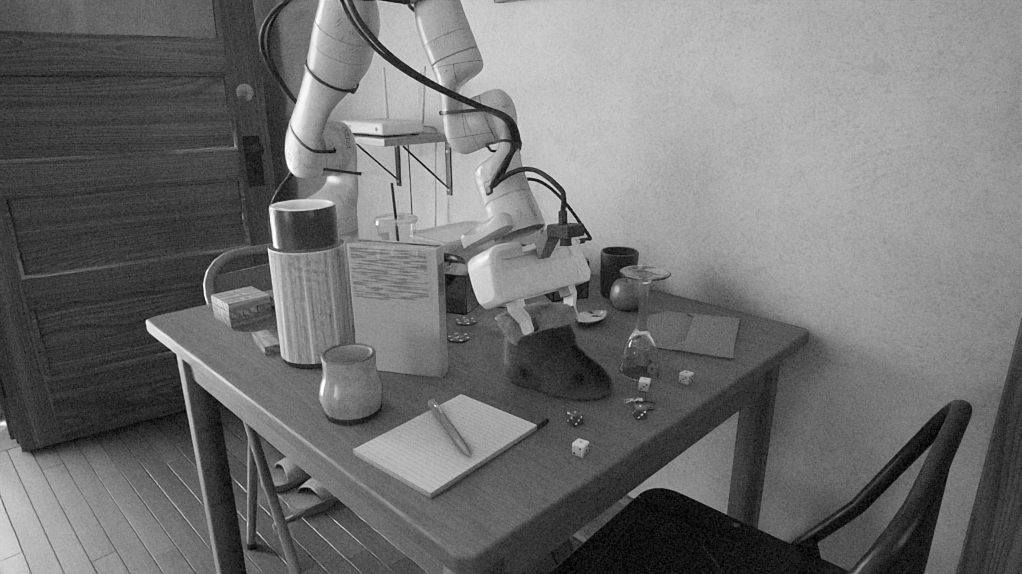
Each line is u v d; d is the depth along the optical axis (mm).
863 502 923
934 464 634
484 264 810
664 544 1006
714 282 1275
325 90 963
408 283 896
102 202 2042
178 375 2295
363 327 937
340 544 1675
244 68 2170
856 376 1121
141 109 2040
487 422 795
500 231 834
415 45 1755
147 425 2258
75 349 2100
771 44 1097
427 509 645
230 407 1061
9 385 2007
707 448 1375
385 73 1878
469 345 1048
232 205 2271
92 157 1986
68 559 1622
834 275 1109
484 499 661
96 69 1935
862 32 997
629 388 900
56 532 1720
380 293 912
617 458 733
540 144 1516
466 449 723
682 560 972
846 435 1157
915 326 1037
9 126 1862
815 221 1111
